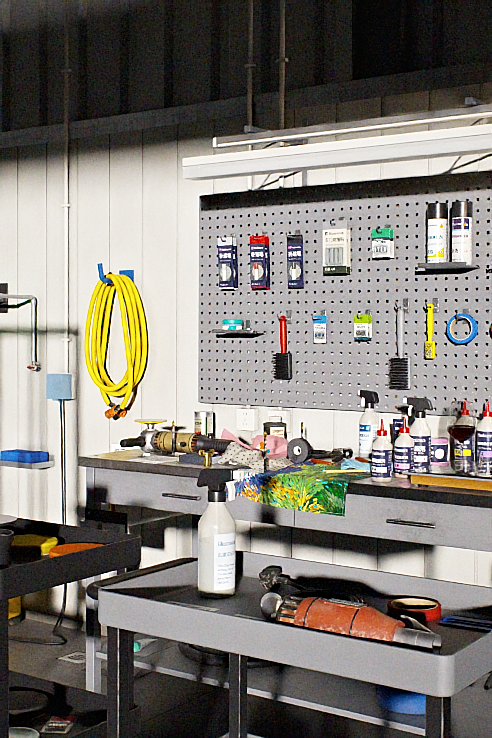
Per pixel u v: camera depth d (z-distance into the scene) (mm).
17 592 2029
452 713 3245
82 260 4787
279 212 4127
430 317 3718
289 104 4146
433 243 3662
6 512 5105
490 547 2981
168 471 3603
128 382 4493
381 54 3967
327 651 1582
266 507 3408
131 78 4742
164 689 4051
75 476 4841
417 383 3810
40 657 4439
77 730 2321
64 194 4812
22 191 4995
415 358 3812
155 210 4541
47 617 4961
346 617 1604
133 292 4555
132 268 4621
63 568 2128
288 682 3525
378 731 3635
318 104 4071
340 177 4025
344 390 3980
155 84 4629
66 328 4828
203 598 1983
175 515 4165
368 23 3995
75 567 2156
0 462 4920
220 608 1912
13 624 4927
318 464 3626
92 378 4615
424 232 3781
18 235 5022
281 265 4127
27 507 5022
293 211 4091
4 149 5058
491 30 3758
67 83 4798
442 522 3063
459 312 3713
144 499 3698
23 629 4854
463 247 3605
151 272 4561
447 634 1754
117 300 4674
